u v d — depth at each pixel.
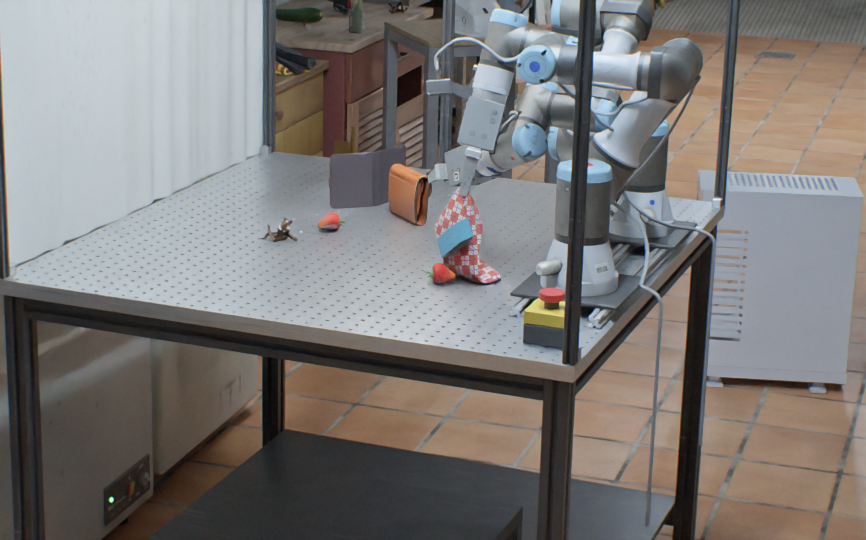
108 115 3.372
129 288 3.042
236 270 3.154
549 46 2.953
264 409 4.138
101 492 3.985
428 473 3.950
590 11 2.578
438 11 7.093
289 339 2.910
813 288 5.051
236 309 2.949
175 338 2.988
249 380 4.745
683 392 3.756
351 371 5.221
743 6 11.561
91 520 3.954
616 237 3.317
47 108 3.179
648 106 3.012
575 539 3.650
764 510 4.369
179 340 2.986
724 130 3.617
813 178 5.168
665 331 5.631
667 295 5.989
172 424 4.314
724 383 5.201
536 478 3.938
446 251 3.112
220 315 2.932
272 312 2.939
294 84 5.289
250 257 3.231
